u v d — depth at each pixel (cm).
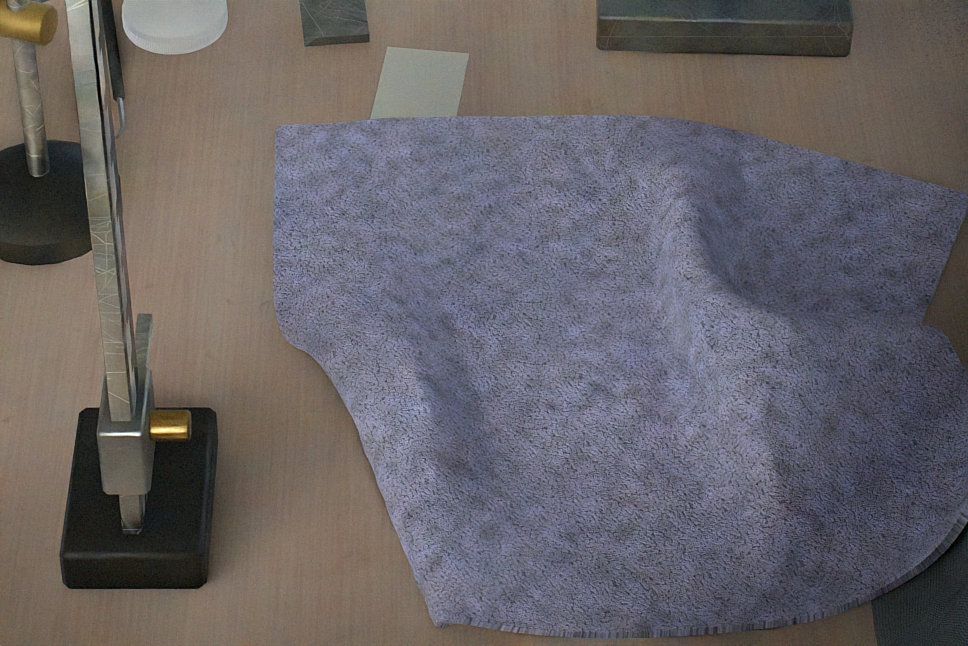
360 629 101.8
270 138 124.3
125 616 102.7
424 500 104.0
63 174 119.1
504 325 113.6
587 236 117.8
